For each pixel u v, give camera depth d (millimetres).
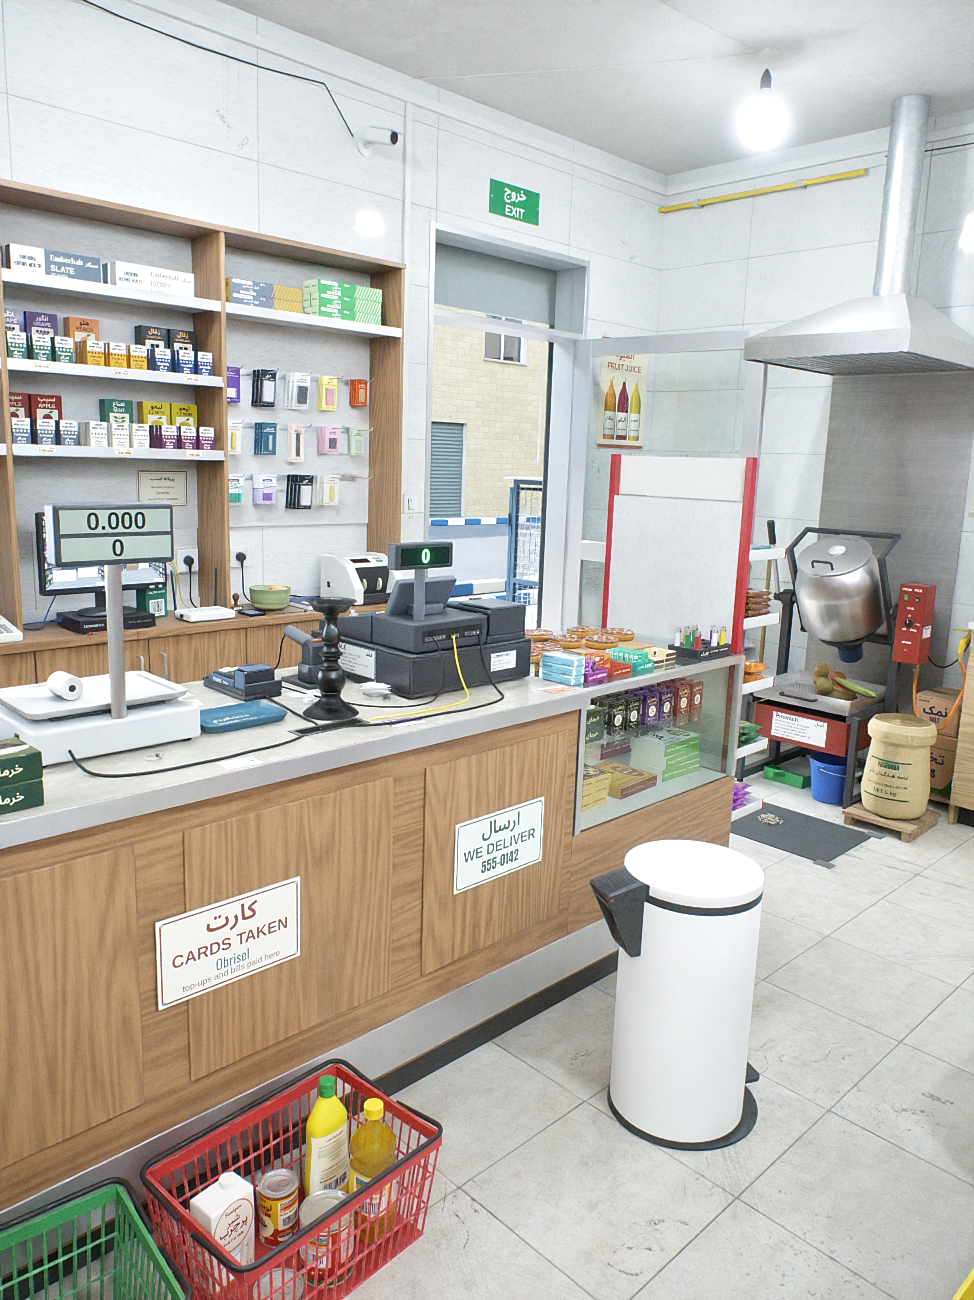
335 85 3826
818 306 4808
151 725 1827
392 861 2083
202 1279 1693
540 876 2443
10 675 2985
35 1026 1573
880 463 4662
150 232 3395
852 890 3420
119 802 1590
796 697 4240
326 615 2081
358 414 4139
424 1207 1825
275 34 3617
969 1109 2262
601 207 5018
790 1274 1782
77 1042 1629
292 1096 1916
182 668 3390
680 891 2001
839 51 3687
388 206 4093
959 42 3576
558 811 2453
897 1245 1857
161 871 1696
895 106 4137
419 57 3871
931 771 4297
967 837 3956
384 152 4036
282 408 3875
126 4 3232
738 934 2021
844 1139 2146
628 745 3269
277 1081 1950
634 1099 2132
